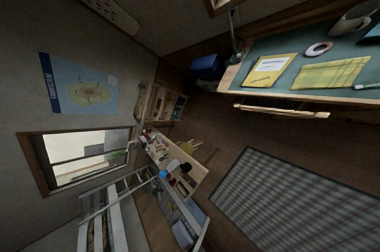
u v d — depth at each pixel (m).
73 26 0.682
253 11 0.460
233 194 1.292
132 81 1.156
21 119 0.728
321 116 0.357
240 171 1.229
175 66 1.417
